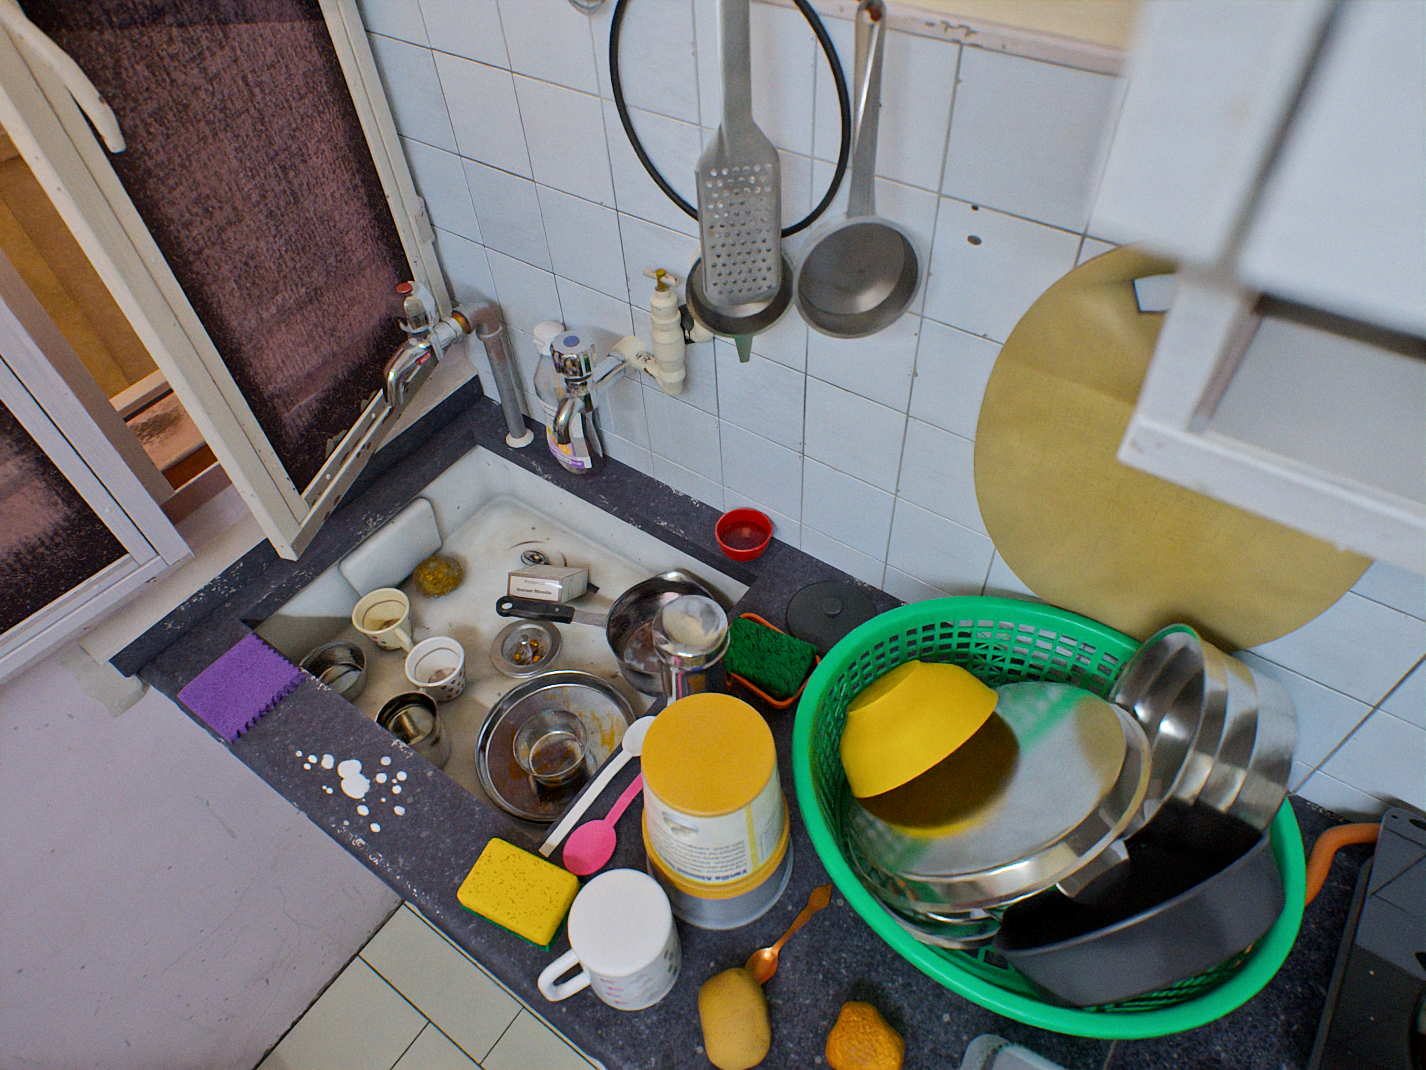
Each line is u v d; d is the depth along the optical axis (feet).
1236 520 2.281
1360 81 0.357
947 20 1.941
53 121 2.058
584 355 3.004
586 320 3.420
